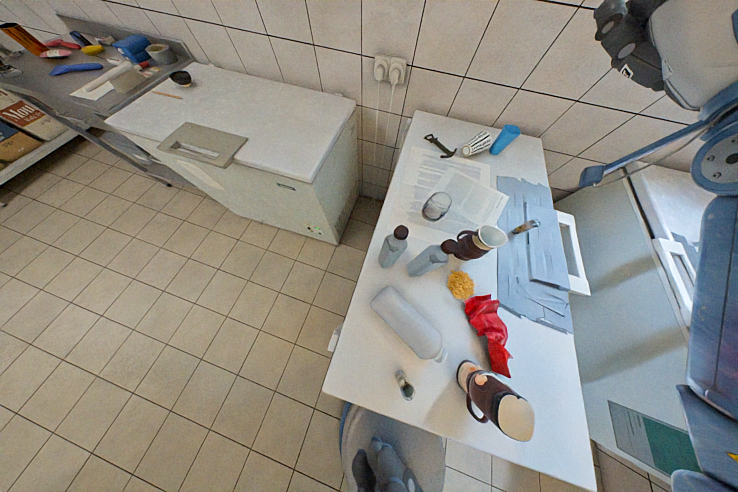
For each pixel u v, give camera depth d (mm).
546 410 390
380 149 1126
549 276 508
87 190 1540
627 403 584
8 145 1416
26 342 1083
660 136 681
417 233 555
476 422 376
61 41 899
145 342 1111
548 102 688
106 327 1134
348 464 741
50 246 1327
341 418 921
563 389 407
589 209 871
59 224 1401
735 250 160
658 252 577
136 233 1401
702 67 168
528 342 444
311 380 1073
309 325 1194
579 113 690
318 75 842
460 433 367
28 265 1264
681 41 175
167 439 941
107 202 1501
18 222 1391
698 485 189
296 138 720
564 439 371
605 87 609
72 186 1549
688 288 536
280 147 695
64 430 936
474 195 629
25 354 1058
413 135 748
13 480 858
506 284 501
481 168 687
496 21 552
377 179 1396
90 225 1410
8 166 1437
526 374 416
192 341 1125
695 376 195
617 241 732
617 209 764
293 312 1222
